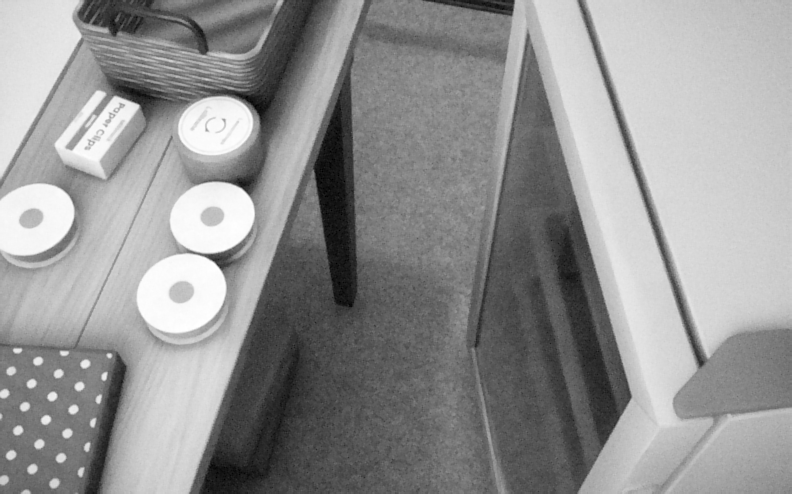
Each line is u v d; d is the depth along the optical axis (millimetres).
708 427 649
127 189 878
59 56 966
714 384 643
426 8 2054
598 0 861
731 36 835
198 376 774
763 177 750
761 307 687
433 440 1518
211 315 778
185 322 775
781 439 695
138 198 872
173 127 853
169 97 923
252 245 843
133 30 970
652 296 692
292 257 1709
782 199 739
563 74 812
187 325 773
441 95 1918
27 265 831
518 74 976
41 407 730
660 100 795
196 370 777
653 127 779
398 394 1562
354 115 1891
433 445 1514
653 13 851
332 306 1654
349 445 1515
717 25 842
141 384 771
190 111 861
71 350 757
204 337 792
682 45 829
